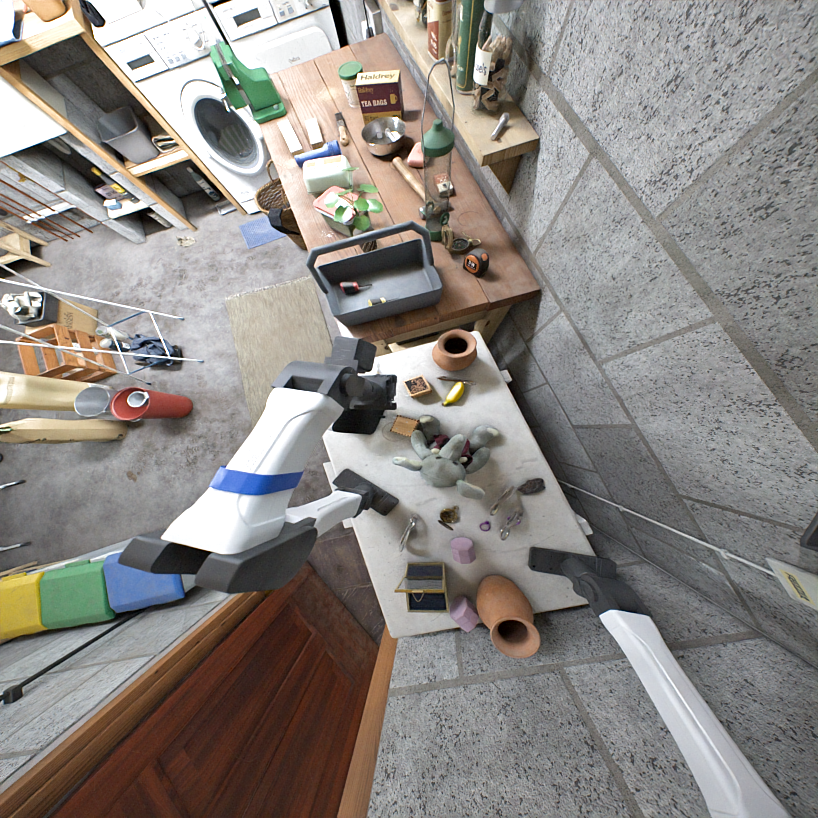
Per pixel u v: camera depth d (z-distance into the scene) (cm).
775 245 23.2
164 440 161.0
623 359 44.6
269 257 175.0
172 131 132.1
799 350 24.5
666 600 51.2
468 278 59.9
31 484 167.2
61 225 193.4
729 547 40.3
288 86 77.5
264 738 73.5
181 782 59.1
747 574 39.3
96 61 126.2
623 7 26.0
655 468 48.2
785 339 25.0
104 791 51.7
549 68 35.8
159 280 183.1
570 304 51.4
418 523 55.0
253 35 107.3
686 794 27.4
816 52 17.8
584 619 51.3
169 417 153.4
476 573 52.1
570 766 31.6
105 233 197.2
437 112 68.8
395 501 55.3
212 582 13.1
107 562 96.0
